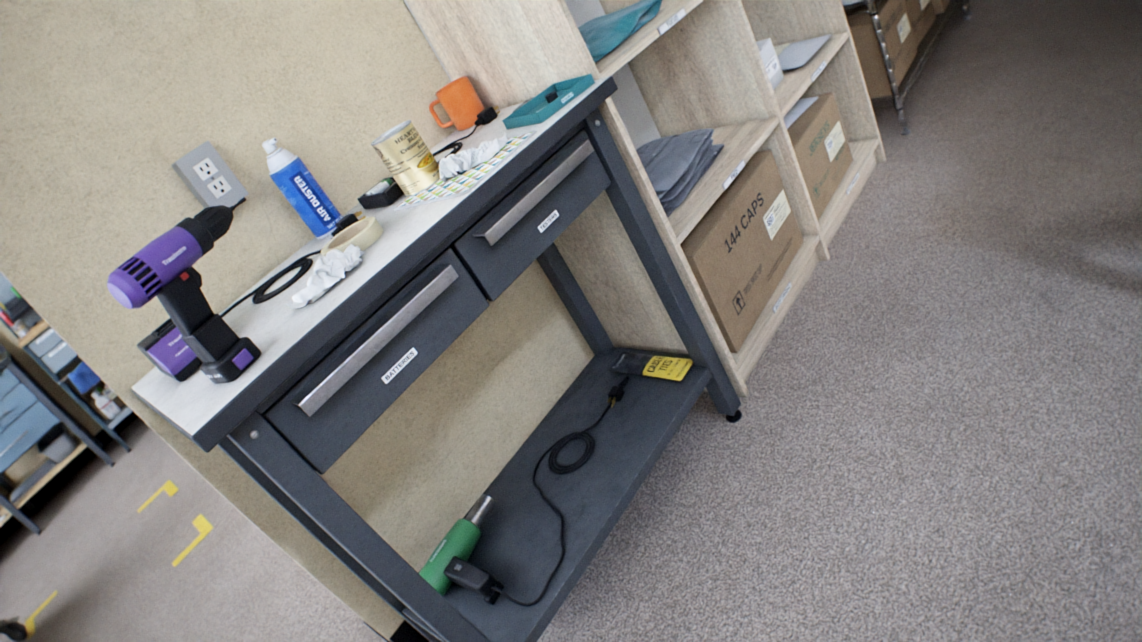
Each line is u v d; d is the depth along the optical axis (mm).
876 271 1864
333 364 893
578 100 1178
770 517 1378
